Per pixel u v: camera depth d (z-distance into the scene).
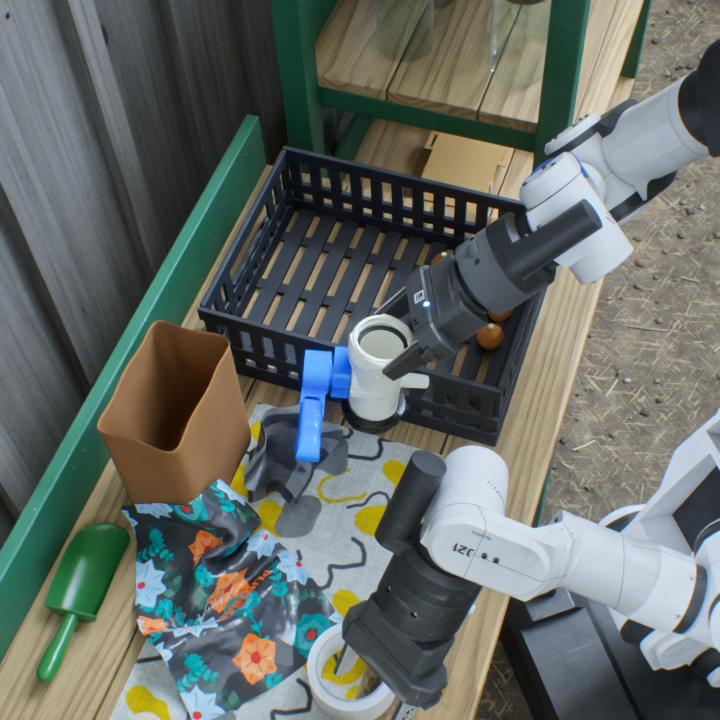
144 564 1.381
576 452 2.373
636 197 1.368
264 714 1.275
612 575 0.998
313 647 1.265
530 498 1.411
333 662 1.305
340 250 1.631
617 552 1.003
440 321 1.203
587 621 1.971
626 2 2.370
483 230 1.193
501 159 2.123
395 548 1.041
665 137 1.259
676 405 2.426
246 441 1.446
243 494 1.431
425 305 1.221
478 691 1.280
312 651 1.263
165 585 1.366
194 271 1.582
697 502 1.491
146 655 1.320
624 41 2.304
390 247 1.629
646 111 1.279
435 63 1.740
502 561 0.978
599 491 2.321
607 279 2.621
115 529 1.410
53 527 1.366
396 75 1.729
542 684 1.915
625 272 2.630
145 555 1.387
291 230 1.656
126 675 1.309
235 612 1.311
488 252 1.169
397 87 1.714
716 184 2.767
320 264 1.633
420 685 1.079
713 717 1.891
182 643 1.270
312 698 1.283
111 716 1.282
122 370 1.439
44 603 1.329
